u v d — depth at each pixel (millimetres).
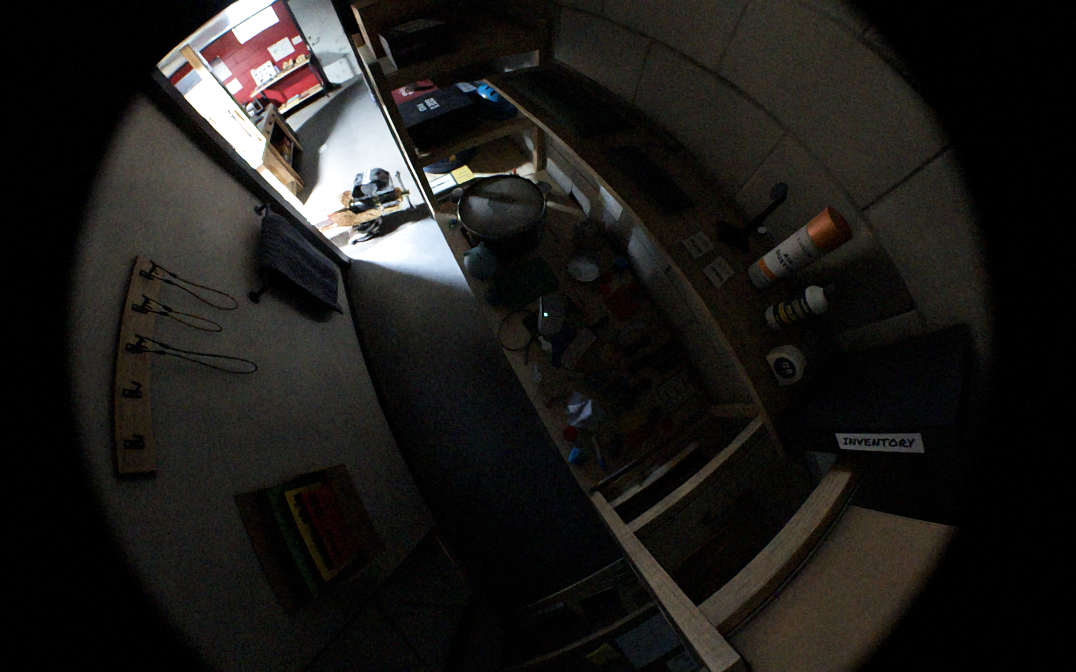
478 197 988
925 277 162
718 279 430
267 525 487
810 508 244
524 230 929
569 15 472
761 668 114
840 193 253
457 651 807
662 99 470
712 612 208
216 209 693
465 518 1531
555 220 1134
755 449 544
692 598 440
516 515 1541
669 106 468
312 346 1199
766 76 246
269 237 945
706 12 237
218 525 346
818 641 97
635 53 430
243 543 384
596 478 854
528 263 1070
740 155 397
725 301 428
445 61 563
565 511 1546
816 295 299
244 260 845
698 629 194
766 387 384
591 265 1058
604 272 1047
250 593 310
